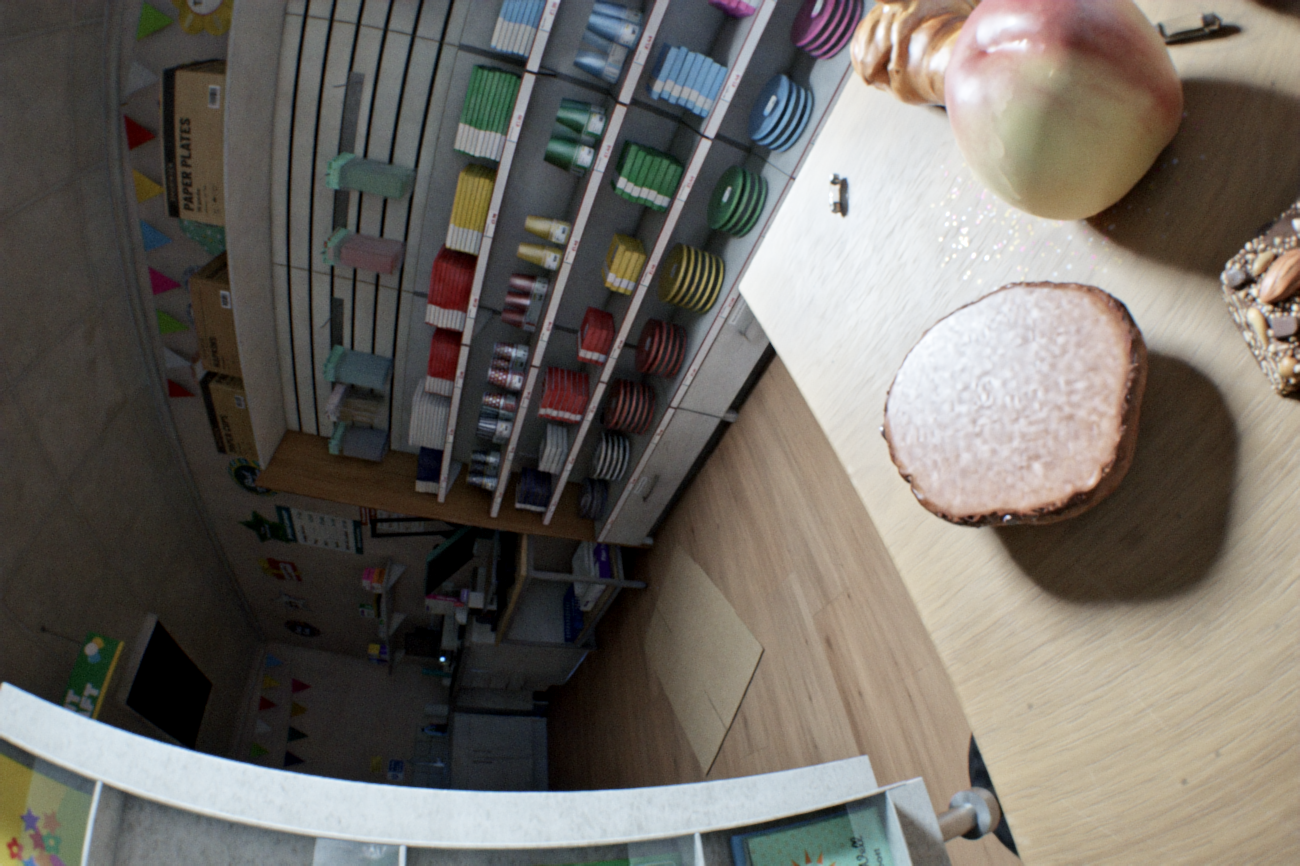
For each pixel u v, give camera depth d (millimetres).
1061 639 125
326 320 1937
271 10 1040
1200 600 87
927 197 216
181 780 250
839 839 392
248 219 1426
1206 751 70
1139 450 114
